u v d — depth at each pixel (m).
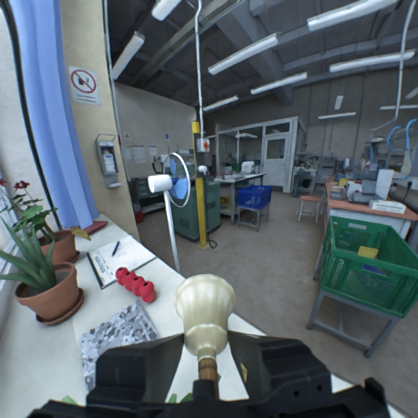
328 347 0.765
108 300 0.391
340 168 5.852
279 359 0.064
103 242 0.720
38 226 0.461
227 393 0.206
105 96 1.071
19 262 0.251
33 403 0.168
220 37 3.196
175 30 3.018
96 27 0.891
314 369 0.054
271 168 5.043
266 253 1.749
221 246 1.957
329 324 0.896
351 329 0.836
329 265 0.712
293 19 2.771
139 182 2.995
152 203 3.782
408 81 3.667
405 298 0.515
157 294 0.412
